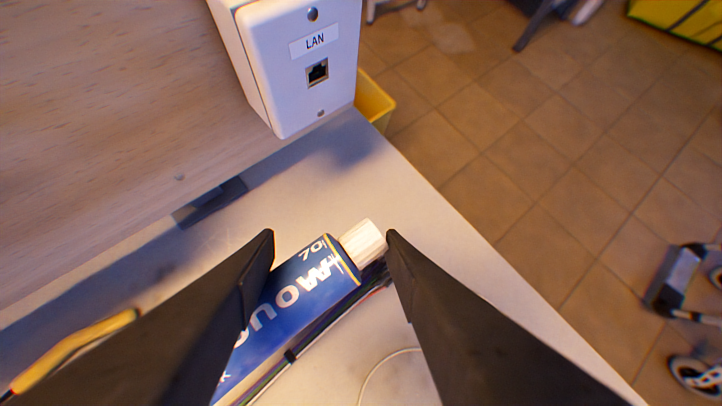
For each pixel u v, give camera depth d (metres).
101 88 0.131
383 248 0.128
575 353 0.261
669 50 1.801
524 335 0.068
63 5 0.104
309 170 0.301
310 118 0.185
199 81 0.159
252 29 0.114
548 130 1.417
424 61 1.504
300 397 0.223
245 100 0.191
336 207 0.289
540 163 1.331
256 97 0.164
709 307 1.148
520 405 0.050
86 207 0.172
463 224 0.298
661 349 1.059
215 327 0.070
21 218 0.151
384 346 0.244
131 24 0.121
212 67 0.158
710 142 1.518
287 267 0.120
